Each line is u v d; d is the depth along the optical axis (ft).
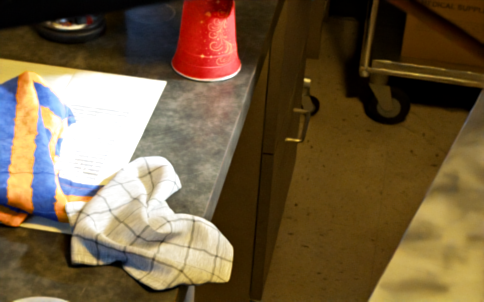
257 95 5.714
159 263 3.247
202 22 4.128
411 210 7.856
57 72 4.220
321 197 7.926
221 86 4.205
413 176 8.208
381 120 8.751
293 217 7.713
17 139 3.593
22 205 3.403
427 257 3.594
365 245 7.498
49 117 3.728
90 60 4.315
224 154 3.828
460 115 8.963
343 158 8.354
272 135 5.832
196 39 4.166
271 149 5.879
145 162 3.676
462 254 3.617
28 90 3.718
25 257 3.316
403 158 8.399
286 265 7.278
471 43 1.298
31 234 3.408
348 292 7.089
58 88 4.124
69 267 3.289
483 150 4.138
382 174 8.207
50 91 3.791
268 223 6.164
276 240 7.490
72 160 3.742
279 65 5.605
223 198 6.096
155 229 3.351
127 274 3.277
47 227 3.436
